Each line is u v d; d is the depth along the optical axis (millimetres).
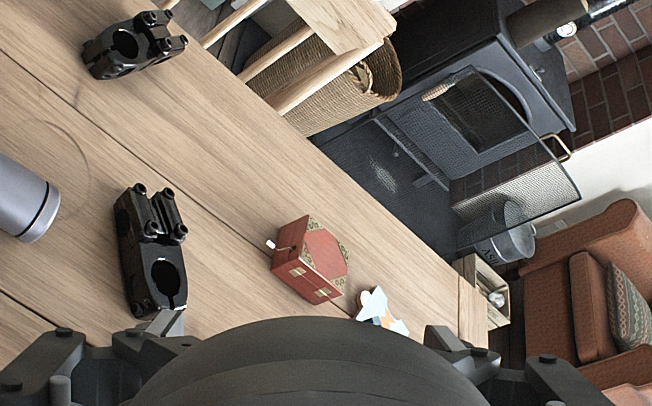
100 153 608
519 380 199
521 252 2614
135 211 569
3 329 478
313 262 711
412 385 94
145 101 674
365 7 823
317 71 887
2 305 484
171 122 691
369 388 88
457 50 2218
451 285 986
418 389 93
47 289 518
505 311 2640
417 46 2377
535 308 2626
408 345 120
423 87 2285
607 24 2534
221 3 2187
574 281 2538
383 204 2448
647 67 2517
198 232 664
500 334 2762
